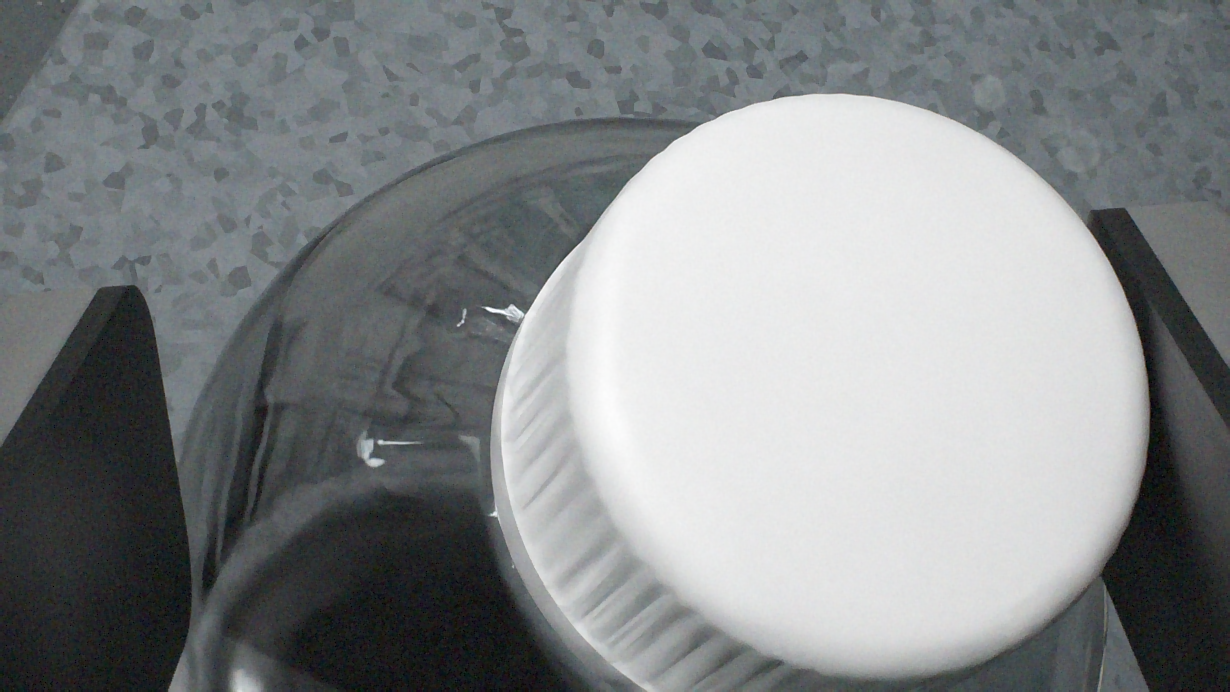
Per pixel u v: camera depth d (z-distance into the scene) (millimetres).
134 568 127
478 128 258
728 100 266
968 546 109
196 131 250
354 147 254
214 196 249
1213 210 127
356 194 252
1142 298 117
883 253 113
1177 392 110
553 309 115
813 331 111
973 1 277
